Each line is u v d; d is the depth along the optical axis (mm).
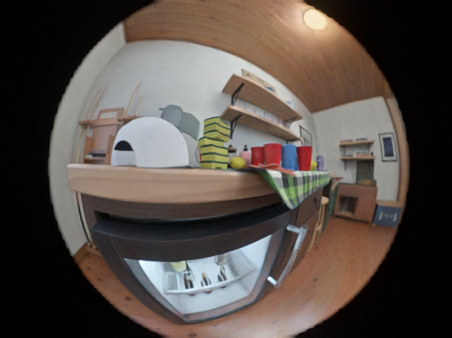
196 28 382
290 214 227
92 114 226
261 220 186
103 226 61
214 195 134
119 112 388
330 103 1261
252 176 163
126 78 358
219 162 355
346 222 801
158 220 148
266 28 358
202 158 347
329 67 512
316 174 319
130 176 85
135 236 84
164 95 560
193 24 315
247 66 932
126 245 69
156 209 126
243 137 869
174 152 156
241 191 153
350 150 1091
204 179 128
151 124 122
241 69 884
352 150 1045
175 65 558
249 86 665
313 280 276
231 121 789
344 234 593
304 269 434
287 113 986
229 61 810
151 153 119
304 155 371
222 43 656
